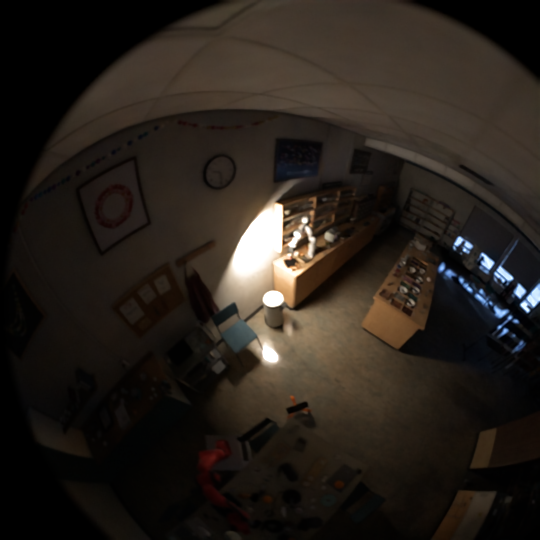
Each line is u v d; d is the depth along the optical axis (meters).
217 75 0.221
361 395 2.517
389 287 2.822
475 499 0.806
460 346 3.347
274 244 2.577
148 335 1.419
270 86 0.446
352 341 3.127
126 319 1.095
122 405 1.014
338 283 4.031
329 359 2.852
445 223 5.731
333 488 1.137
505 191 1.012
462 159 1.026
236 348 2.249
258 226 2.119
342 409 2.349
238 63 0.177
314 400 2.394
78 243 0.431
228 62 0.154
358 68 0.230
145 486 0.816
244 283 2.511
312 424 2.161
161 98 0.215
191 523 0.521
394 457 1.883
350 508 1.348
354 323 3.385
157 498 0.776
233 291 2.395
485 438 1.709
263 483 1.092
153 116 0.374
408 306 2.611
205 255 1.687
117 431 0.791
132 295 1.087
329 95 0.575
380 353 3.037
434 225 6.008
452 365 3.004
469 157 0.811
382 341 3.191
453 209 5.307
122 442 0.798
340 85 0.411
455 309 4.147
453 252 5.919
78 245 0.437
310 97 0.646
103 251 0.671
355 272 4.382
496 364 3.090
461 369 2.953
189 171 1.002
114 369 1.050
